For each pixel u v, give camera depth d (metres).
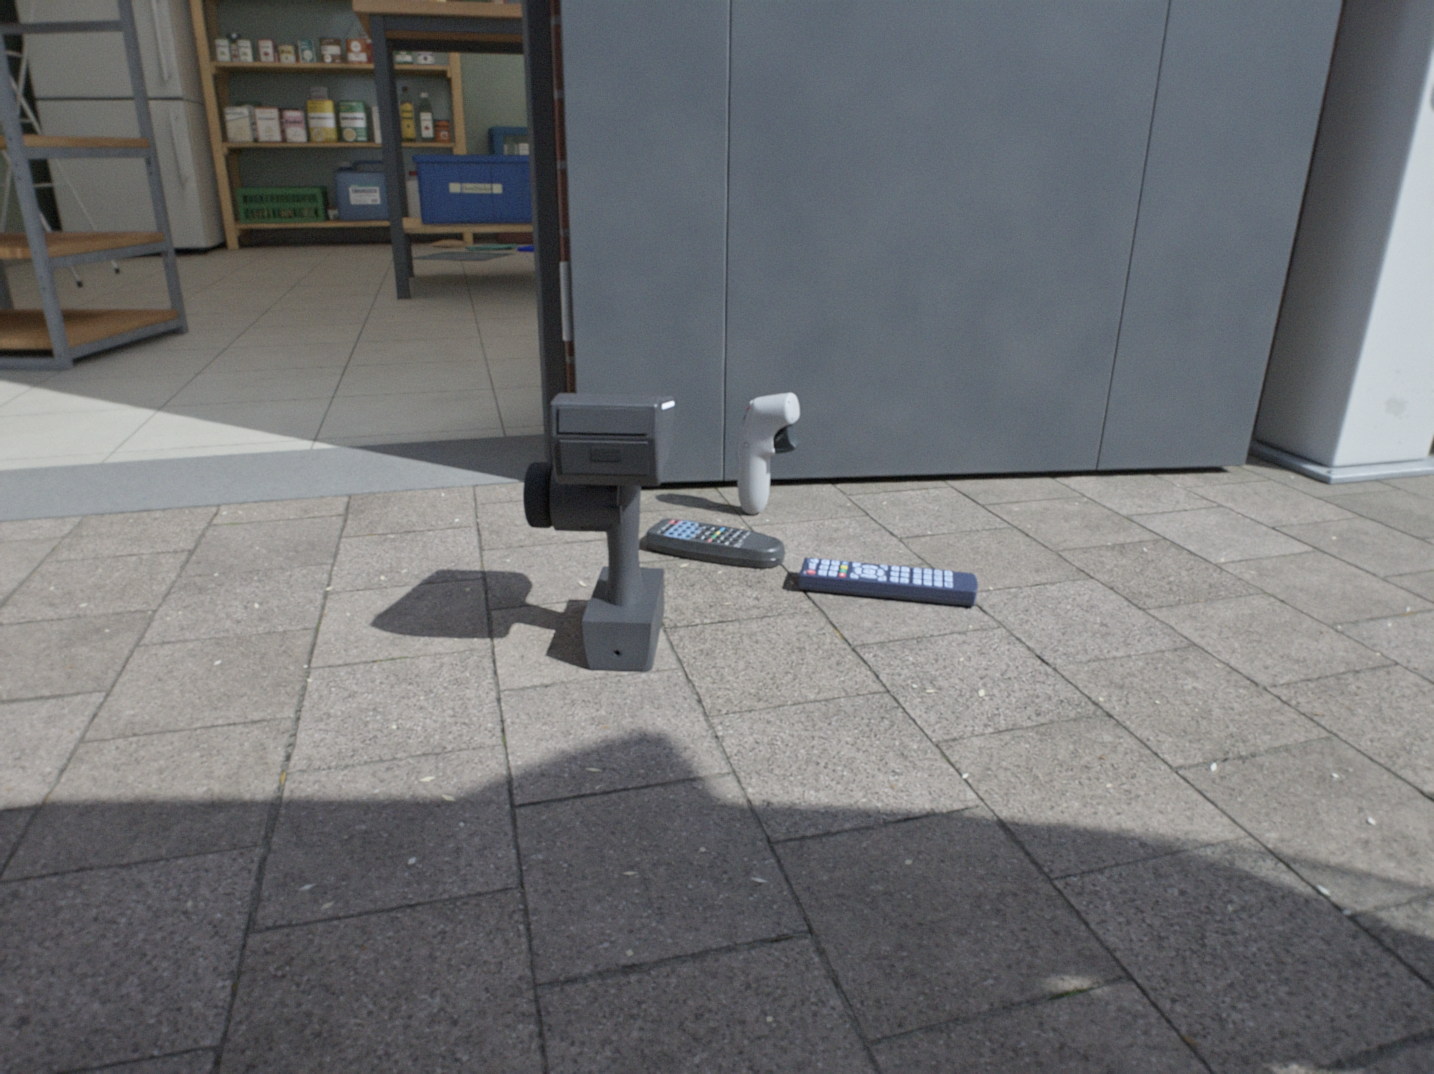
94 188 4.149
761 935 0.558
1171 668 0.860
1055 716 0.783
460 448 1.475
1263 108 1.209
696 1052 0.483
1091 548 1.129
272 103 4.804
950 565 1.076
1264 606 0.984
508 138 5.166
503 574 1.039
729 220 1.178
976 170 1.193
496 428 1.593
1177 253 1.268
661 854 0.623
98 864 0.602
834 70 1.128
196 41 4.308
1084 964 0.538
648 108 1.117
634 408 0.726
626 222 1.163
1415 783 0.698
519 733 0.751
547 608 0.961
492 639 0.900
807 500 1.275
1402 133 1.236
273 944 0.544
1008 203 1.214
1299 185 1.254
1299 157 1.239
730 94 1.123
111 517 1.187
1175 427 1.366
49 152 1.921
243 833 0.634
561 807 0.667
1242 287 1.298
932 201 1.201
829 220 1.193
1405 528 1.205
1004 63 1.149
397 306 2.887
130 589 0.990
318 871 0.602
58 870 0.595
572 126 1.114
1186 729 0.766
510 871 0.606
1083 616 0.959
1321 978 0.527
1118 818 0.661
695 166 1.149
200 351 2.207
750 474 1.188
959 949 0.549
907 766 0.717
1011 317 1.272
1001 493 1.312
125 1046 0.477
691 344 1.230
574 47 1.082
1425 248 1.296
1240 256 1.281
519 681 0.827
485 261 4.161
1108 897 0.588
